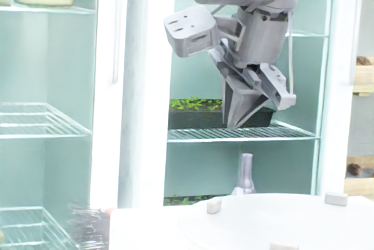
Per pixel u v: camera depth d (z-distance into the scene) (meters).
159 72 2.308
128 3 2.407
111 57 2.248
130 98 2.401
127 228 0.836
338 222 0.839
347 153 3.376
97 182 2.294
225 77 0.971
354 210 0.887
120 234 0.852
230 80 0.929
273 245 0.724
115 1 2.226
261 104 0.965
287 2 0.892
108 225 1.106
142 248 0.797
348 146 3.372
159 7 2.276
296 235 0.788
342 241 0.779
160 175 2.362
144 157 2.334
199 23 0.891
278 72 0.940
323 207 0.891
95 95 2.256
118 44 2.199
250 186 1.119
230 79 0.930
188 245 0.765
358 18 2.466
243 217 0.836
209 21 0.891
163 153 2.354
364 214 0.874
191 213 0.838
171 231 0.817
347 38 2.520
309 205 0.895
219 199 0.851
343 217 0.858
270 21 0.899
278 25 0.904
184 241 0.774
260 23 0.901
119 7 2.183
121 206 2.480
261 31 0.905
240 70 0.951
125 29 2.432
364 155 3.289
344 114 2.562
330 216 0.859
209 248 0.738
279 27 0.907
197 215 0.832
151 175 2.352
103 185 2.302
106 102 2.264
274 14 0.907
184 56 0.891
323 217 0.854
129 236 0.828
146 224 0.835
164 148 2.353
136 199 2.366
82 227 1.146
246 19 0.906
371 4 3.299
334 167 2.582
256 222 0.822
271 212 0.860
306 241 0.772
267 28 0.903
